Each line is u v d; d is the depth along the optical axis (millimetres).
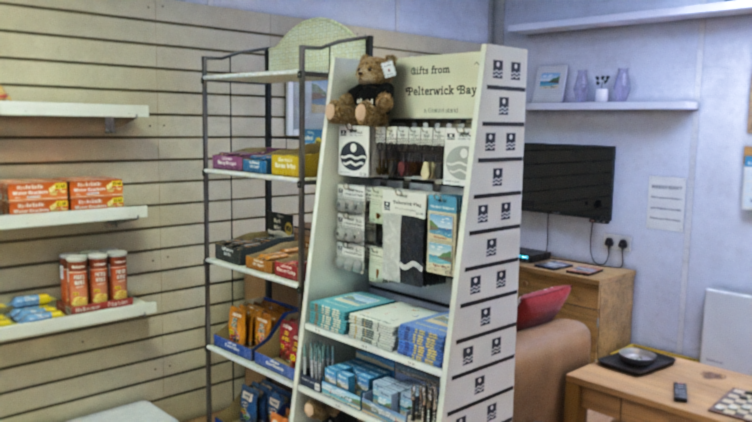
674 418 2513
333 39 2719
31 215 2540
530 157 4453
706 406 2496
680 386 2632
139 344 3150
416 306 2328
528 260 4204
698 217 3797
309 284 2390
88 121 2897
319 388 2326
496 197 2007
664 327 3979
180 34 3138
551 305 2948
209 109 3274
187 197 3241
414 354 2038
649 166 3974
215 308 3403
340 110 2306
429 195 2124
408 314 2229
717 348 3672
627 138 4056
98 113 2670
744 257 3642
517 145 2052
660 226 3950
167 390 3269
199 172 3271
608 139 4142
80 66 2853
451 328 1932
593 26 4074
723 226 3707
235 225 3434
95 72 2897
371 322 2163
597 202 4140
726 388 2672
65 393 2943
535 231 4555
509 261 2080
